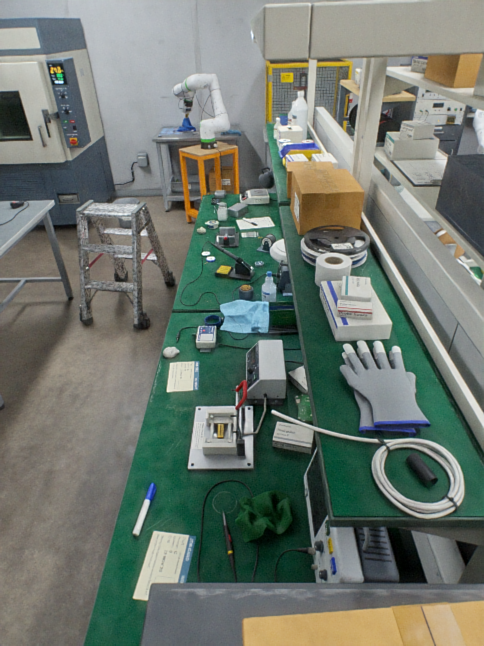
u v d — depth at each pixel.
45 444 2.211
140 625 0.870
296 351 1.575
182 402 1.380
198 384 1.447
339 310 0.866
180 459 1.199
